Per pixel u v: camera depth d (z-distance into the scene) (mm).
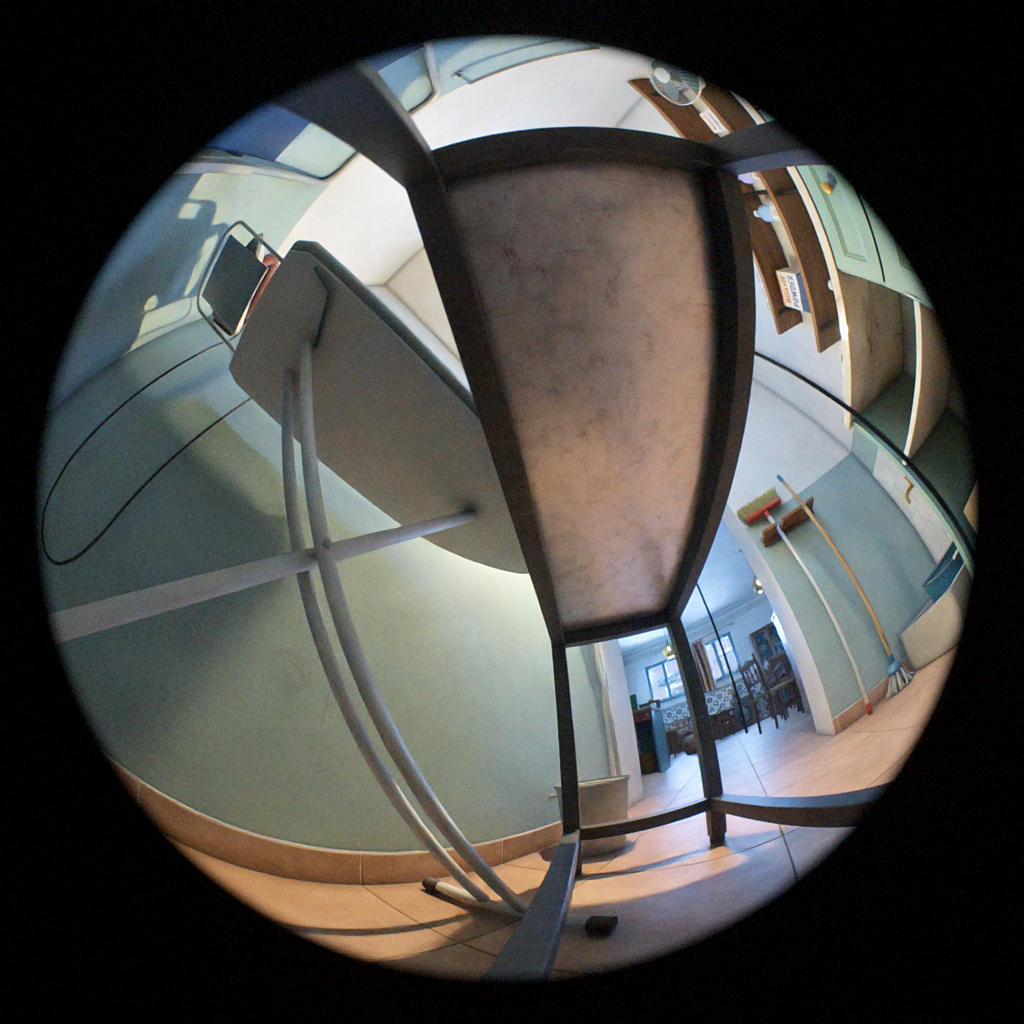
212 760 165
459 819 421
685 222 185
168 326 285
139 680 127
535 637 1096
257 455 506
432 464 612
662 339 292
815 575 851
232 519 408
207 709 214
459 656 744
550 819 585
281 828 170
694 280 234
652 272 238
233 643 316
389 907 118
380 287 1535
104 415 149
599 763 954
